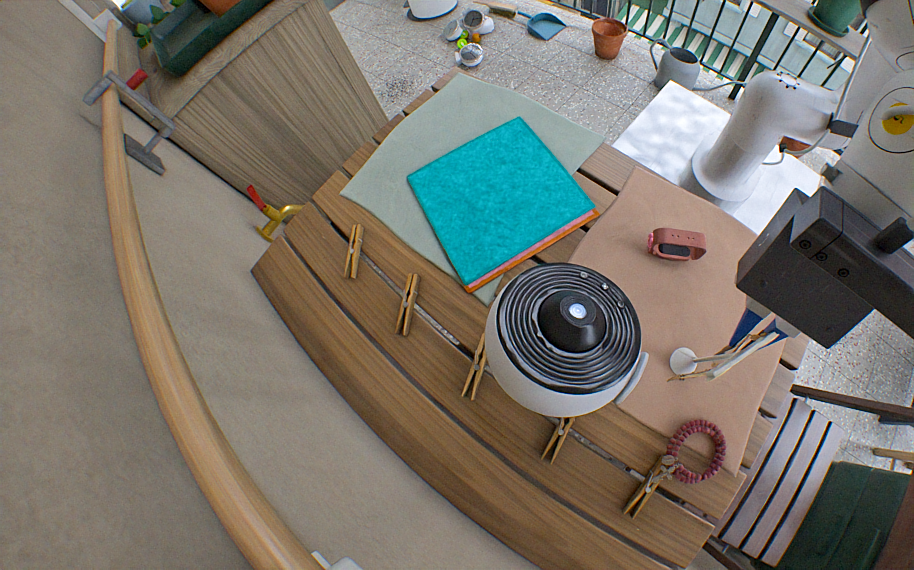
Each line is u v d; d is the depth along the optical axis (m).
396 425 0.314
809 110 0.333
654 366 0.341
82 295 0.105
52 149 0.131
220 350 0.206
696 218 0.410
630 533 0.272
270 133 0.623
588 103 1.456
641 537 0.269
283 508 0.136
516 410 0.324
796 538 0.545
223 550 0.084
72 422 0.063
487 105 0.484
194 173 0.436
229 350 0.218
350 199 0.421
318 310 0.361
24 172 0.097
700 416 0.318
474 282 0.375
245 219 0.526
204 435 0.092
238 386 0.194
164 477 0.087
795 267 0.205
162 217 0.254
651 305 0.367
